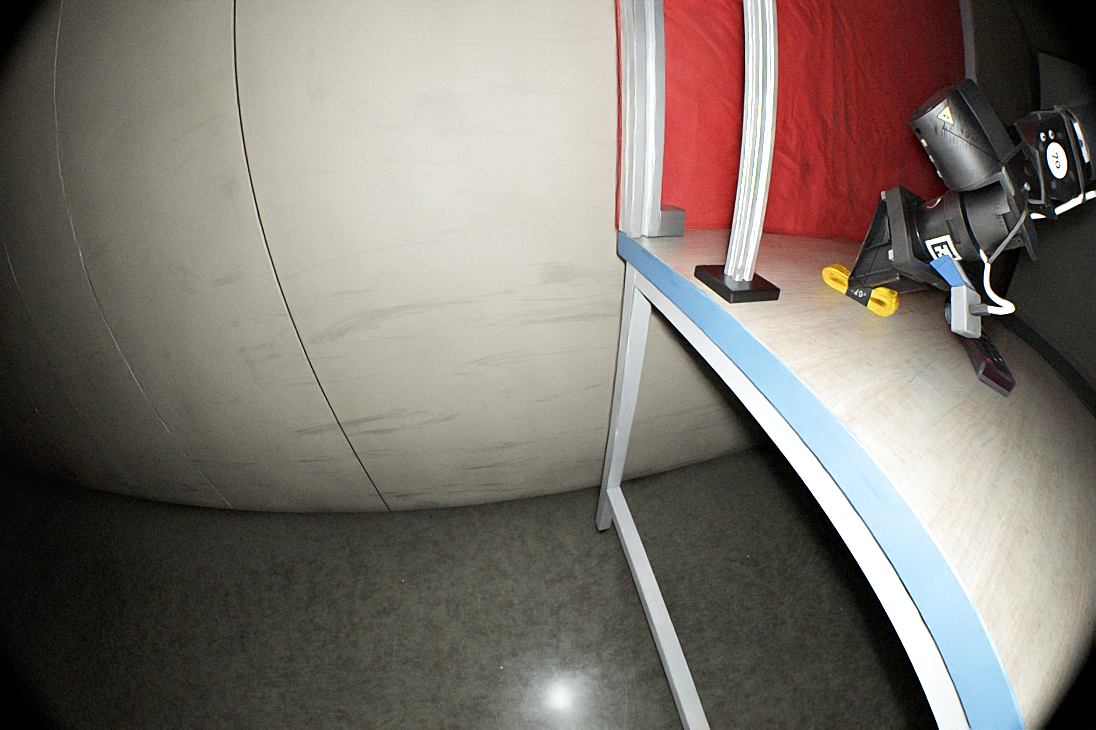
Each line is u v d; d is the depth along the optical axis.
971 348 0.170
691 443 0.929
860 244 0.504
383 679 0.509
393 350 0.611
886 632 0.418
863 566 0.124
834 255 0.407
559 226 0.536
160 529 0.674
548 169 0.481
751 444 1.011
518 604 0.687
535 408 0.747
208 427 0.627
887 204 0.183
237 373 0.568
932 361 0.180
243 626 0.524
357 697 0.460
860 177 0.439
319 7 0.262
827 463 0.156
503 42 0.359
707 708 0.434
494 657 0.579
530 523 0.872
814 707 0.351
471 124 0.424
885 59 0.282
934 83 0.284
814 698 0.370
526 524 0.870
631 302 0.466
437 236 0.512
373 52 0.331
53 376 0.373
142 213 0.330
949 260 0.143
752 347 0.223
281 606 0.605
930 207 0.147
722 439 0.953
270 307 0.512
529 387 0.712
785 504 0.829
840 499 0.152
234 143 0.342
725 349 0.257
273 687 0.418
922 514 0.088
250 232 0.431
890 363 0.183
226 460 0.697
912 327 0.228
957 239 0.130
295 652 0.513
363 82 0.354
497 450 0.804
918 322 0.237
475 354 0.646
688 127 0.376
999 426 0.107
